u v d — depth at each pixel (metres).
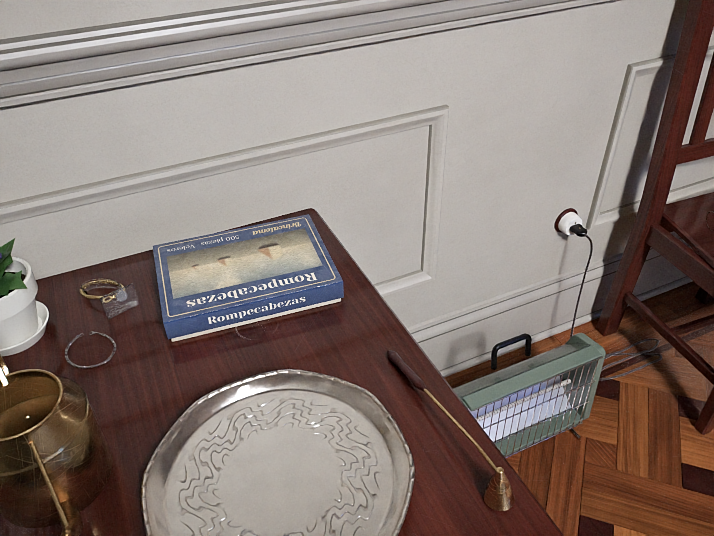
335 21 1.049
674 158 1.516
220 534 0.631
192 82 1.021
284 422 0.740
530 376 1.412
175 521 0.643
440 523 0.653
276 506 0.654
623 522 1.426
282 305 0.895
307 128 1.162
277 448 0.711
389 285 1.494
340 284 0.908
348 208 1.314
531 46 1.279
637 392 1.724
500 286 1.701
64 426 0.618
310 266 0.933
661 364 1.804
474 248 1.564
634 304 1.752
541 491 1.491
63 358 0.851
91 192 1.037
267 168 1.174
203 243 0.985
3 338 0.842
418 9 1.103
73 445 0.625
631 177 1.676
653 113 1.564
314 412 0.750
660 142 1.500
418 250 1.480
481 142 1.370
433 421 0.757
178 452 0.708
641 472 1.527
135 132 1.027
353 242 1.376
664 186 1.556
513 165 1.454
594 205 1.658
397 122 1.224
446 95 1.257
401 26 1.111
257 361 0.840
